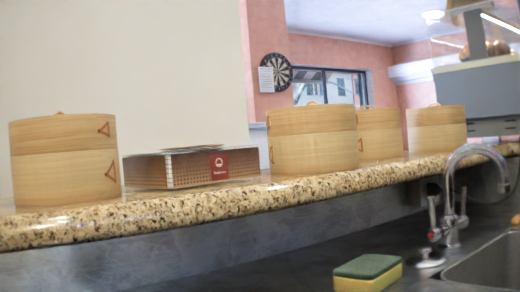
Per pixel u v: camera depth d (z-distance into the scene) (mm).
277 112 703
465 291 505
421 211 1099
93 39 796
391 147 889
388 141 886
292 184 603
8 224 386
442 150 954
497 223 838
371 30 7776
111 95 816
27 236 391
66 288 591
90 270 616
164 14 886
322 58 7945
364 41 8646
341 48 8263
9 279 539
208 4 949
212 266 741
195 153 590
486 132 1102
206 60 941
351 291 562
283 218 836
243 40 3634
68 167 481
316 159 676
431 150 965
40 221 406
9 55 698
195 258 723
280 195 581
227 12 977
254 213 560
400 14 6693
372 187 692
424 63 8328
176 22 902
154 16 873
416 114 990
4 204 505
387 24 7349
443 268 615
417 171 768
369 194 985
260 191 569
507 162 1040
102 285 625
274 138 714
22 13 711
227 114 967
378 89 8855
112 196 527
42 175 472
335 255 776
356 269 575
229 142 966
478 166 1115
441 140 954
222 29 968
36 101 729
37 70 730
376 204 999
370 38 8461
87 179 494
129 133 835
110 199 514
